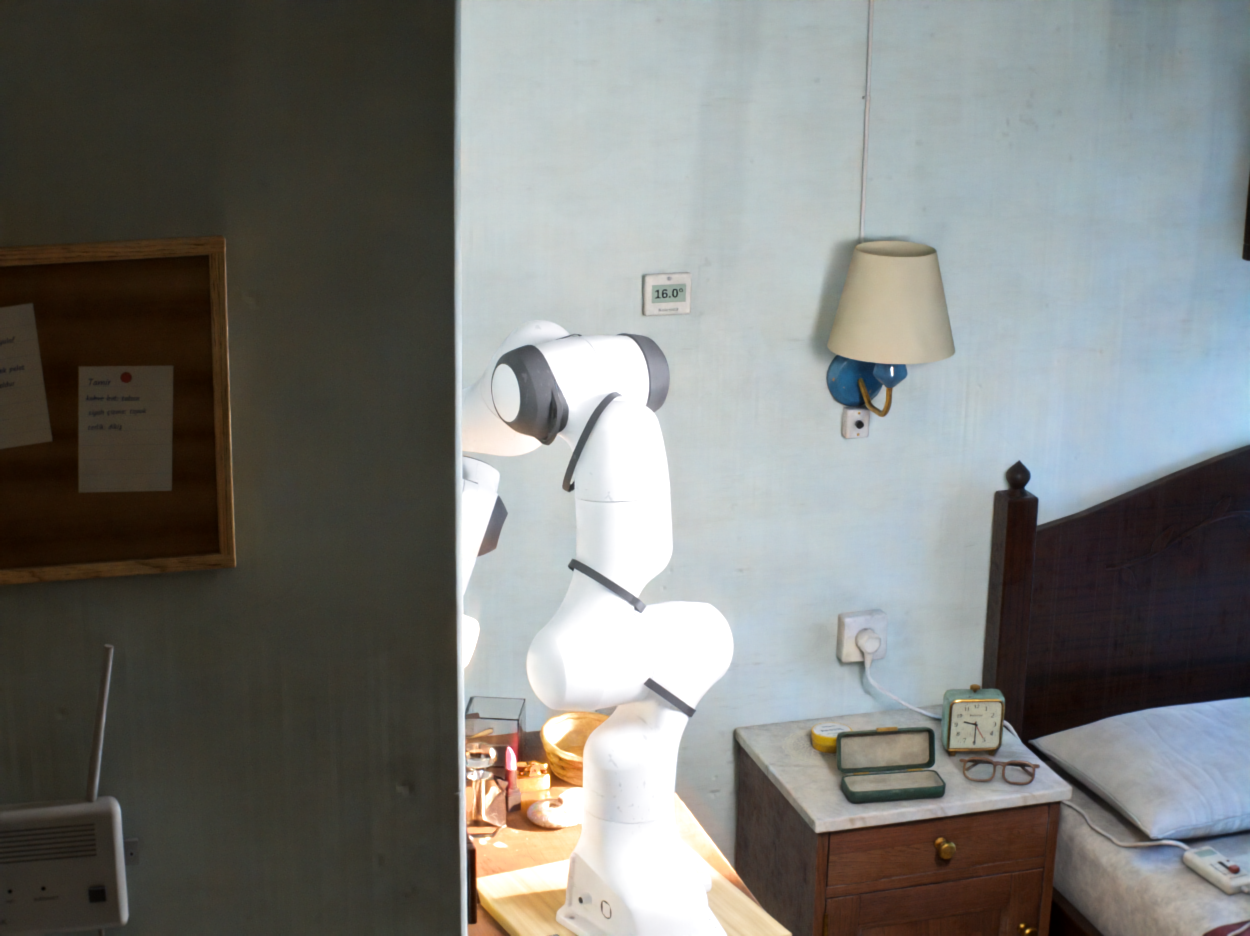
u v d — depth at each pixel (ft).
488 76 12.023
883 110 12.719
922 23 12.644
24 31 6.089
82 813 6.616
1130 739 13.227
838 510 13.318
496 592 12.841
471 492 10.058
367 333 6.605
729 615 13.299
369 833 7.041
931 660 13.777
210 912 6.962
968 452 13.462
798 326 12.927
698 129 12.436
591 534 8.850
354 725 6.929
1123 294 13.477
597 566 8.846
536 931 9.158
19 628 6.544
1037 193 13.133
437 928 7.197
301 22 6.306
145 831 6.829
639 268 12.559
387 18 6.372
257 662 6.784
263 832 6.940
